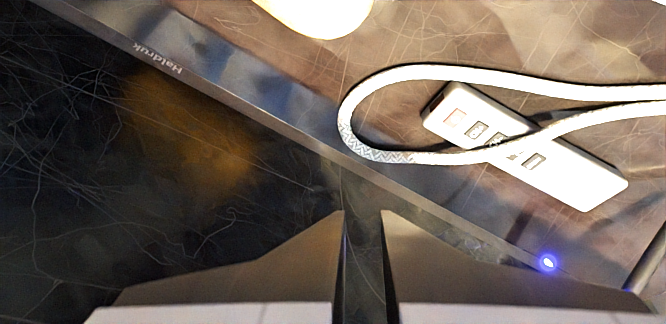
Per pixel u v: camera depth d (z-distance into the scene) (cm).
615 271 48.9
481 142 36.9
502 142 36.6
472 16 32.4
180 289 8.4
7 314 15.7
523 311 7.2
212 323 7.2
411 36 33.5
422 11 32.3
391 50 34.3
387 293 10.8
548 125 35.9
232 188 24.2
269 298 8.0
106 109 23.1
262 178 26.0
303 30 28.2
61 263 17.5
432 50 34.1
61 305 16.6
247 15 33.2
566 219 44.6
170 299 8.2
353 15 27.0
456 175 41.8
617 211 43.6
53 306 16.5
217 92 28.8
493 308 7.3
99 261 18.2
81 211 19.1
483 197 43.4
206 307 7.6
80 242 18.3
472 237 34.7
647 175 40.7
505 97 36.4
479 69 34.4
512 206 44.0
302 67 35.5
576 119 35.7
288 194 26.3
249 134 27.8
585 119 35.7
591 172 38.3
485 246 34.9
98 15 34.0
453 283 8.2
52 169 19.6
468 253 33.0
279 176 26.9
